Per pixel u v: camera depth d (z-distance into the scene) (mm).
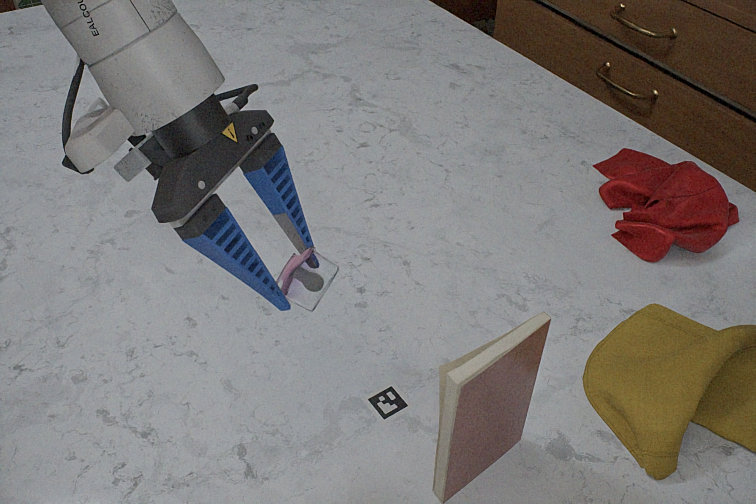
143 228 931
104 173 1024
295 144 1084
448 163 1047
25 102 1175
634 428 670
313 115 1149
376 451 680
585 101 1186
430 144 1086
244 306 825
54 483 654
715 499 645
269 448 682
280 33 1380
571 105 1176
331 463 670
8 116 1141
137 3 424
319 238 917
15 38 1356
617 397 693
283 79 1240
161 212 462
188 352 772
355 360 765
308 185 1004
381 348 778
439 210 963
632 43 1322
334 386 738
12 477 658
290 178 553
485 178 1019
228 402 723
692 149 1281
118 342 783
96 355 769
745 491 651
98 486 652
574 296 840
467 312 819
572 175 1026
